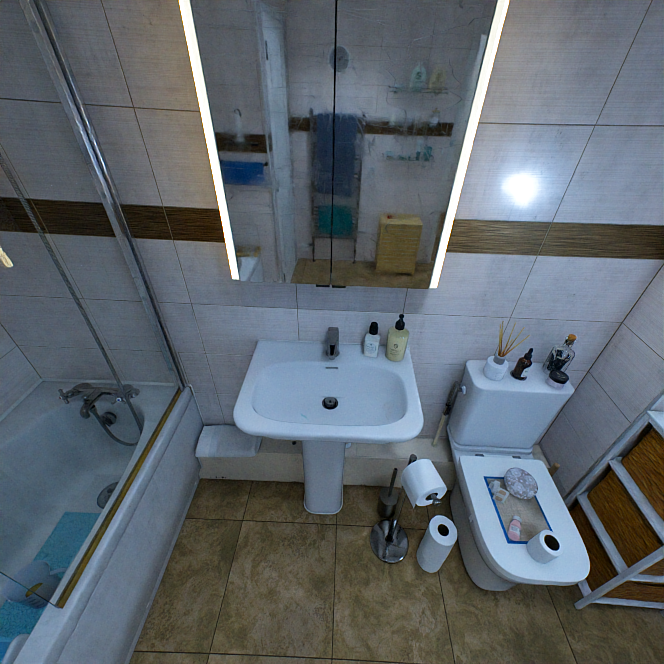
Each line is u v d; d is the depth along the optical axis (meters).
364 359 1.282
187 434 1.537
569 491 1.489
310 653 1.280
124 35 0.807
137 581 1.210
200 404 1.623
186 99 0.876
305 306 1.253
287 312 1.274
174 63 0.833
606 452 1.298
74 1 0.777
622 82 0.830
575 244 1.076
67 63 0.835
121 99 0.882
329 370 1.281
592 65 0.811
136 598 1.211
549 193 0.985
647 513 1.117
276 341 1.351
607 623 1.386
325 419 1.188
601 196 0.987
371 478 1.739
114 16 0.788
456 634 1.336
